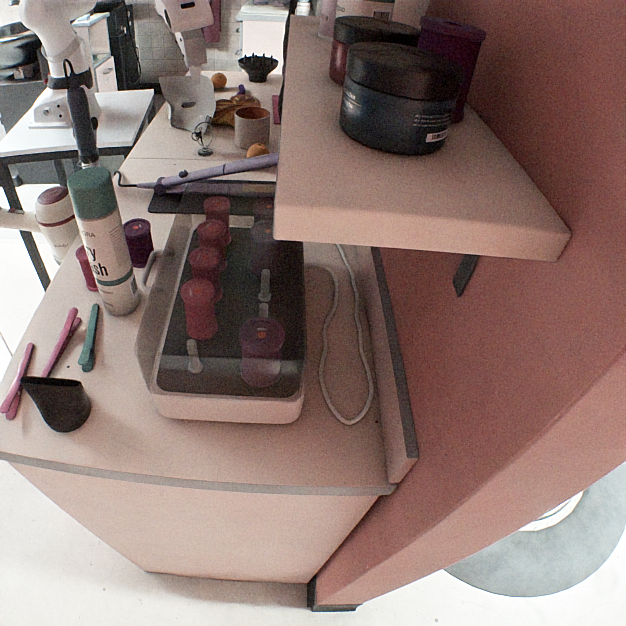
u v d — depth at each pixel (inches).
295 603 38.99
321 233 7.52
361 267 25.86
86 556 40.17
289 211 7.20
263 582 40.45
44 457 16.27
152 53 127.33
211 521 21.77
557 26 7.38
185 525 22.82
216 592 39.25
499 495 10.79
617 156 6.06
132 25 111.02
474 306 11.74
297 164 8.20
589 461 9.39
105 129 41.67
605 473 10.31
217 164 34.72
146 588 38.67
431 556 17.29
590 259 6.87
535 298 8.68
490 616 37.58
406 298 18.31
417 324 16.65
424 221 7.28
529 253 7.71
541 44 8.08
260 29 83.25
